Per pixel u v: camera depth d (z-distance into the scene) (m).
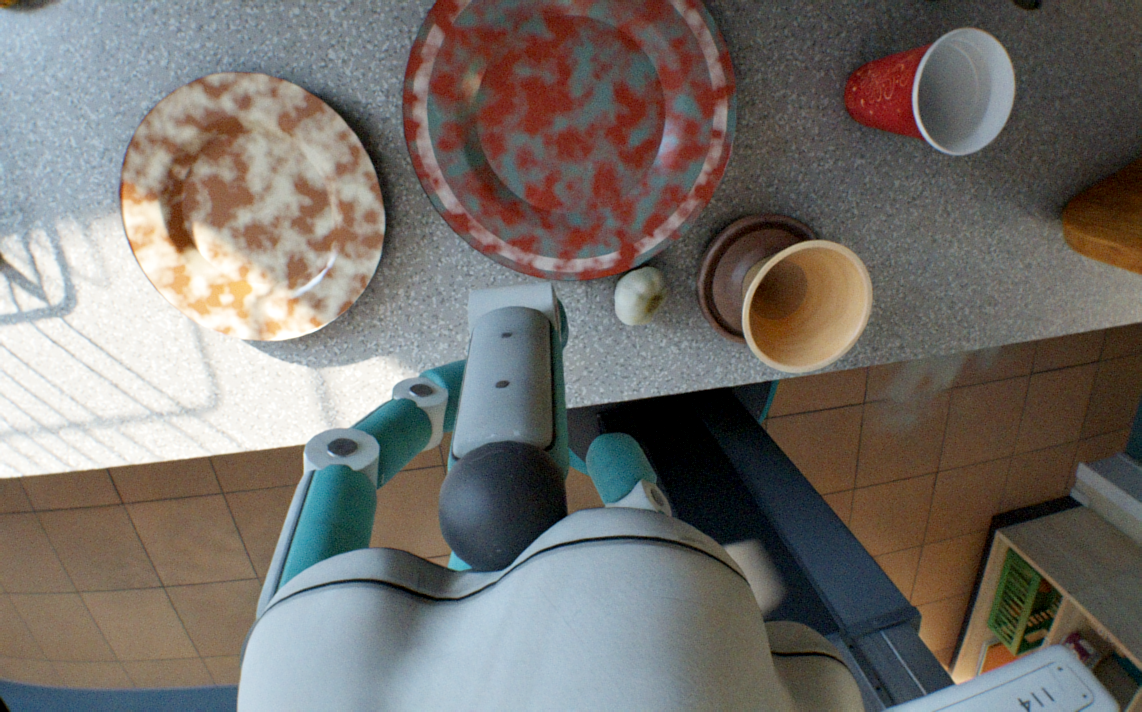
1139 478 1.761
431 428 0.164
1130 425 1.862
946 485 1.813
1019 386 1.714
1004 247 0.511
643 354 0.501
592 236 0.443
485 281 0.460
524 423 0.087
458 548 0.078
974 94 0.375
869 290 0.399
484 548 0.076
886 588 0.708
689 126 0.423
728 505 0.916
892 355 0.535
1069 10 0.439
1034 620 2.033
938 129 0.398
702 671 0.062
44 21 0.347
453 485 0.079
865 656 0.632
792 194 0.468
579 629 0.063
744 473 0.984
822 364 0.415
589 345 0.492
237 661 1.702
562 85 0.412
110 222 0.405
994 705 0.355
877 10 0.424
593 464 0.201
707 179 0.436
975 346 0.545
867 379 1.623
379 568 0.075
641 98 0.422
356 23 0.384
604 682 0.059
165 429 0.468
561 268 0.446
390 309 0.458
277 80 0.374
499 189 0.428
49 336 0.427
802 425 1.649
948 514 1.862
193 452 0.479
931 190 0.482
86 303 0.423
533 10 0.387
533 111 0.416
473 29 0.382
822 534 0.819
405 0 0.383
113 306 0.427
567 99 0.416
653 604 0.065
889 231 0.490
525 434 0.085
